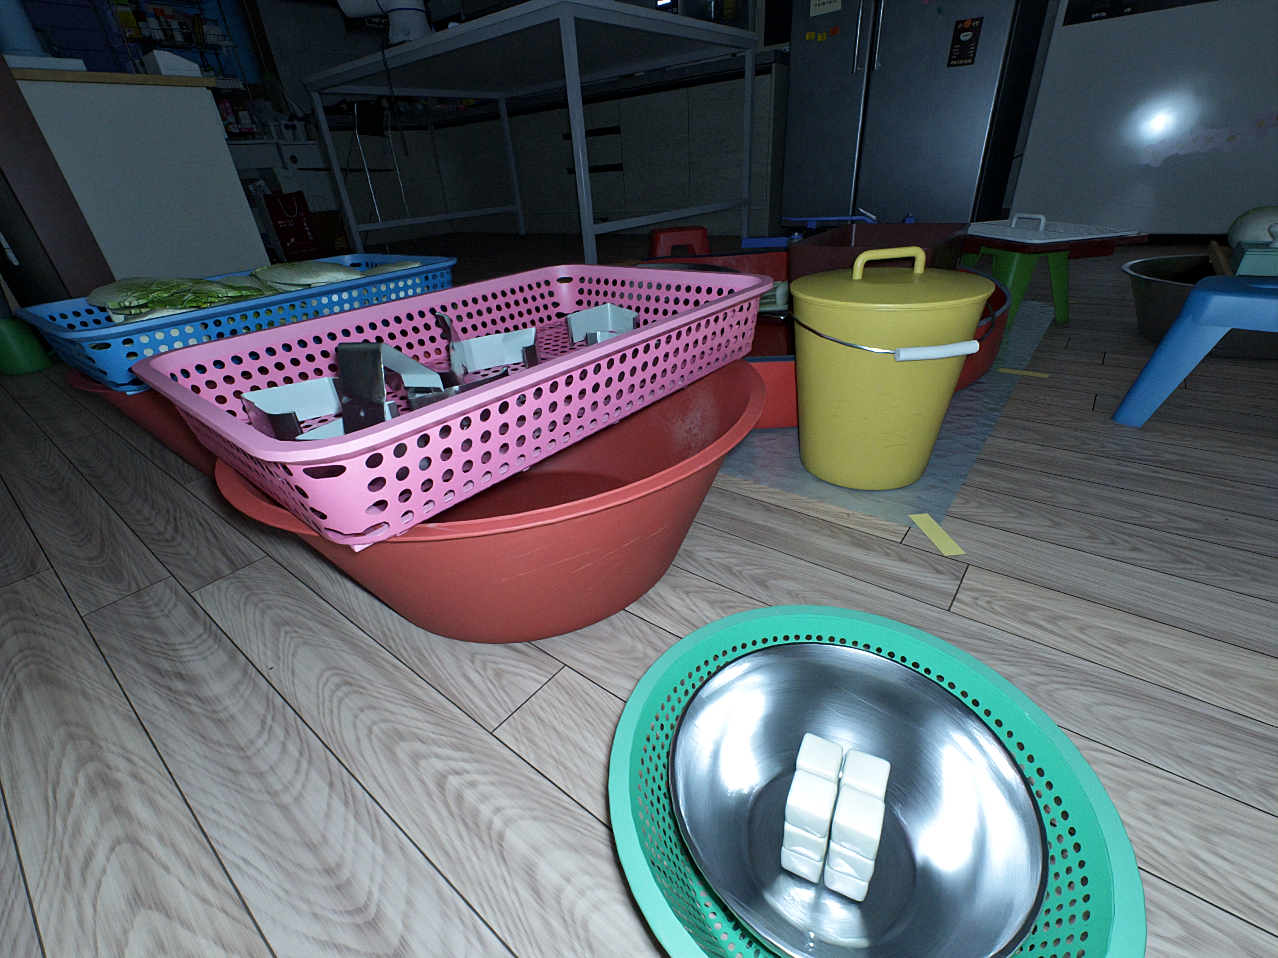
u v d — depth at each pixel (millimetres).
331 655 563
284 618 616
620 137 3454
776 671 413
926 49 2309
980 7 2158
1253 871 348
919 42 2313
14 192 1494
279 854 397
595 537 442
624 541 470
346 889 374
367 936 350
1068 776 312
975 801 342
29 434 1182
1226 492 703
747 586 611
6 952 356
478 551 414
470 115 4104
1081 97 2117
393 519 361
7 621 644
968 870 325
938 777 368
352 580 668
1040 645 513
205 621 621
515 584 460
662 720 383
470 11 4165
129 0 3237
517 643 560
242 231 1958
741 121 2976
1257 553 601
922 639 398
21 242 1807
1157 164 2069
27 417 1281
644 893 271
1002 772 326
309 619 612
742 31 2544
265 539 760
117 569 721
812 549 659
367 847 397
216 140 1841
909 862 354
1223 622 522
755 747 409
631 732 349
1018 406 968
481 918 354
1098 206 2215
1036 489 738
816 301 663
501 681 519
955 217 2490
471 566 430
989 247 1390
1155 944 320
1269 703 447
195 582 685
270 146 3666
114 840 414
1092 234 1190
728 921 339
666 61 2922
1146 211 2139
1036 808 297
